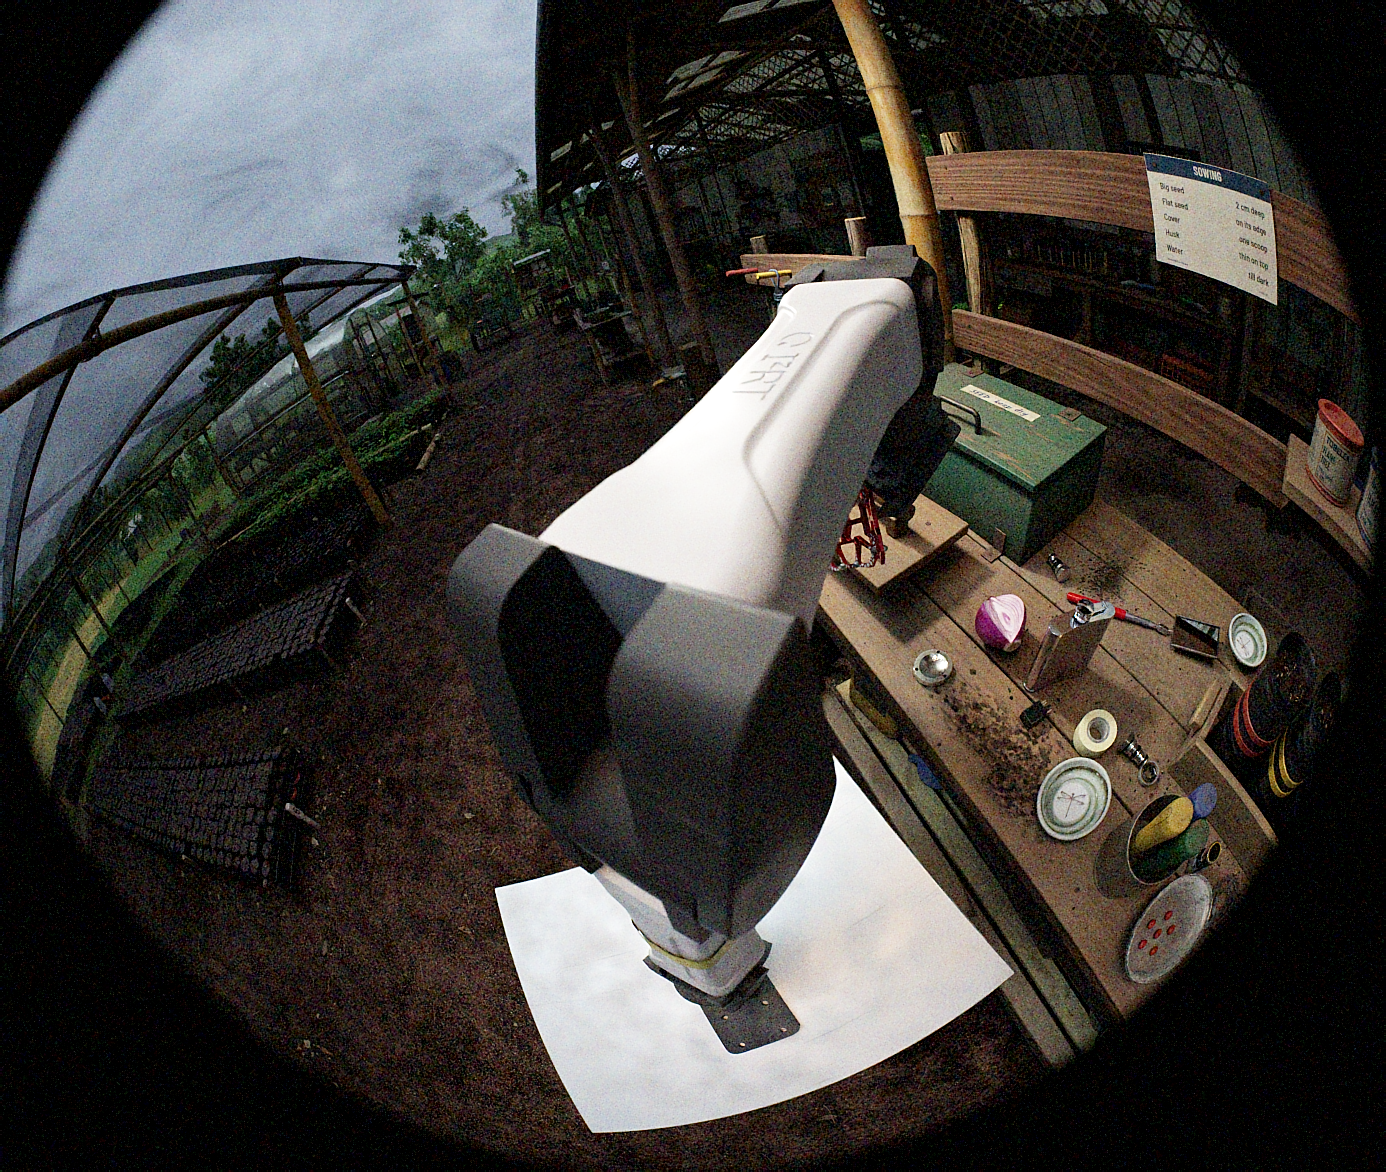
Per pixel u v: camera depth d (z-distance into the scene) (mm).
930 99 2593
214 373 2968
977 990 135
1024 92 1721
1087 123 1411
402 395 9773
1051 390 2259
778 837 83
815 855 342
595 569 104
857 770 862
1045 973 219
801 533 110
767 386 137
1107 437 1719
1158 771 205
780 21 3313
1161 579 393
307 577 2880
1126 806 208
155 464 3959
